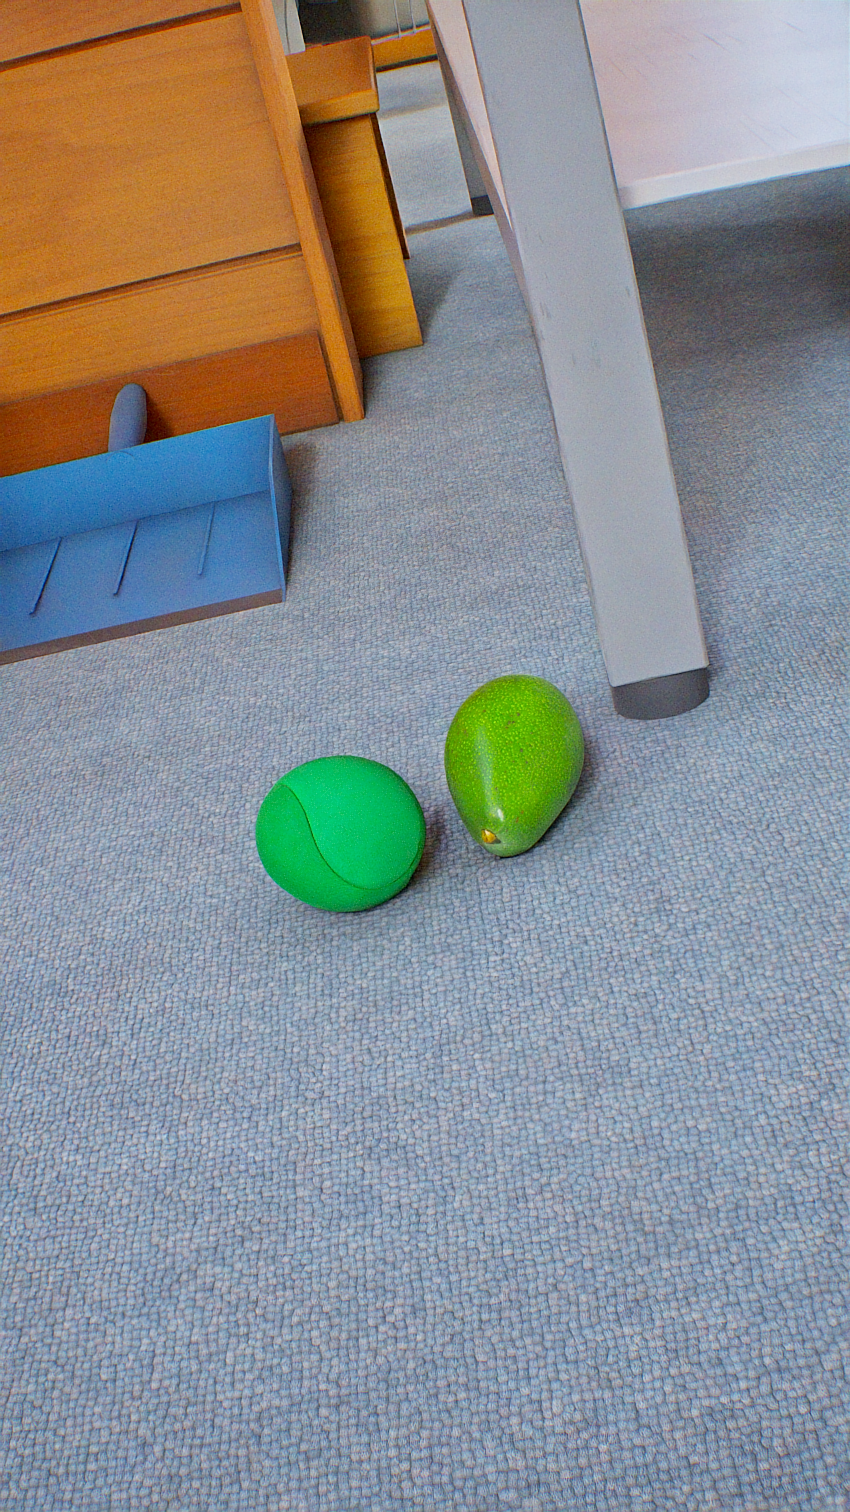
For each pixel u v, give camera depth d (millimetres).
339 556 1263
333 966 835
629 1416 576
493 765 867
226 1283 670
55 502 1403
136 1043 815
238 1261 679
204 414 1512
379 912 866
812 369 1393
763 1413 564
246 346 1496
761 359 1438
